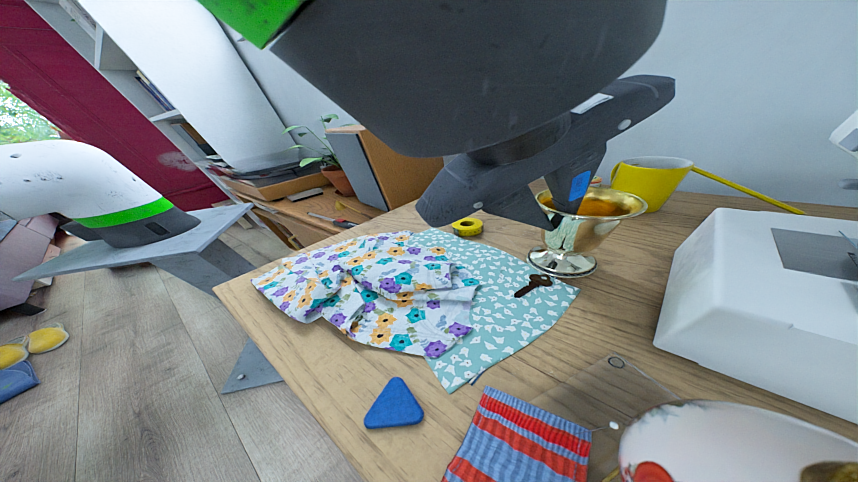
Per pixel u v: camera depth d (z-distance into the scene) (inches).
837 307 4.74
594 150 5.22
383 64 2.01
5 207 13.88
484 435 5.61
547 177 6.23
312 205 29.80
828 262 5.78
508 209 6.21
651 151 17.14
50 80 52.74
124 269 62.70
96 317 47.10
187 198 77.34
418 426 6.03
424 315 9.00
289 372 7.63
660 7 2.15
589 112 4.11
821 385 4.98
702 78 13.52
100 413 30.71
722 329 5.33
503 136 2.71
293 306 9.41
